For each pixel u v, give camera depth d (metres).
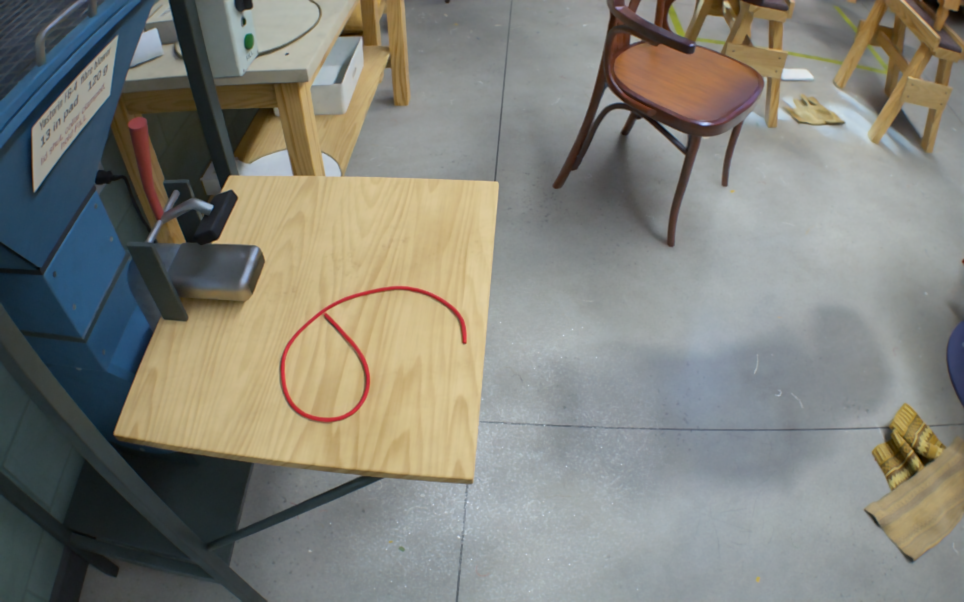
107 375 0.944
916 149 2.442
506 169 2.221
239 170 1.770
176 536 0.874
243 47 0.924
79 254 0.825
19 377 0.549
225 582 1.060
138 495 0.769
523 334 1.758
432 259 0.909
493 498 1.445
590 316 1.800
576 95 2.551
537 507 1.431
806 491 1.434
